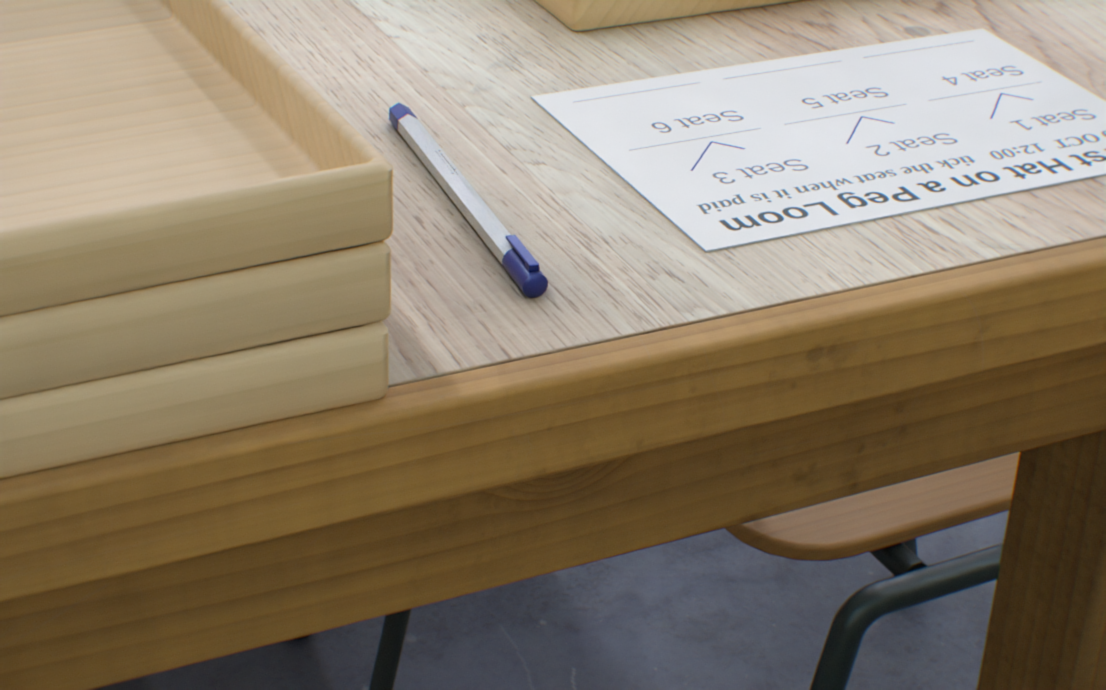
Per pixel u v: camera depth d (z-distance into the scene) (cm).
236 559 67.1
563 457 63.6
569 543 73.4
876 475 78.9
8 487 55.7
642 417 64.3
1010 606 93.2
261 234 56.7
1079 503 87.1
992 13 91.0
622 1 86.8
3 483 55.9
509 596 176.3
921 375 69.0
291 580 68.5
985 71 84.7
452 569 71.5
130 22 71.6
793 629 174.0
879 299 67.3
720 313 66.0
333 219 57.6
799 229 71.3
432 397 60.8
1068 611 89.2
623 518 74.0
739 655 170.6
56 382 55.5
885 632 174.2
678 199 72.9
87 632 65.8
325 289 58.2
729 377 65.2
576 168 75.0
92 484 56.4
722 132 78.1
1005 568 93.0
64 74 67.3
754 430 74.9
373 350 59.5
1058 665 90.6
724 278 68.1
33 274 53.9
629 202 72.7
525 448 62.8
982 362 70.1
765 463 75.9
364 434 59.8
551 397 62.3
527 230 70.5
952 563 109.1
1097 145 78.7
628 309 66.0
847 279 68.4
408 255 68.5
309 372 58.8
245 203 56.0
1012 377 79.8
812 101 81.1
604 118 78.8
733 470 75.4
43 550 56.7
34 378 55.1
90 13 72.1
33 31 70.5
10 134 63.1
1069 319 71.1
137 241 54.9
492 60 83.6
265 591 68.3
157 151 62.5
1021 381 80.2
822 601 177.6
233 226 56.1
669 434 65.1
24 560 56.6
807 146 77.4
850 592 178.9
